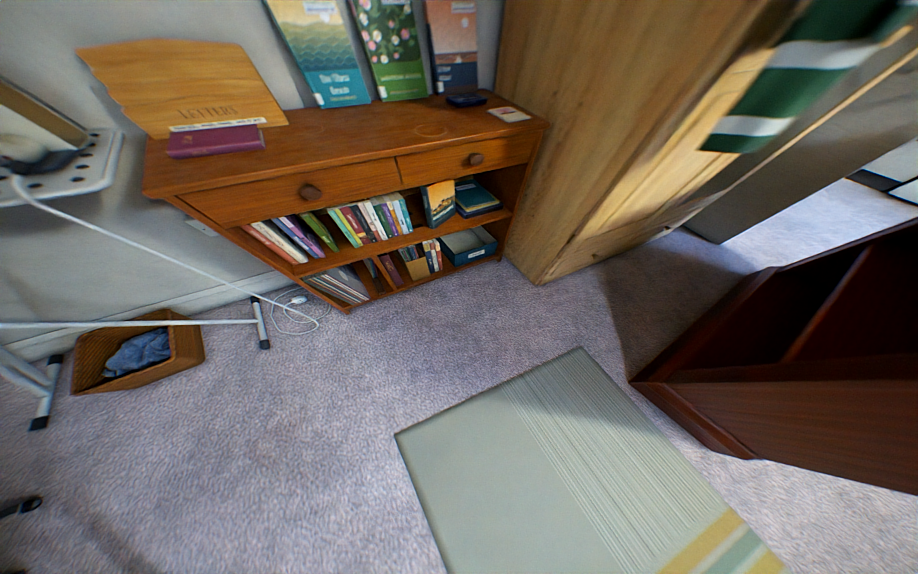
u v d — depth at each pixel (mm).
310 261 779
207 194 447
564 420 897
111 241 711
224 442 817
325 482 768
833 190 1953
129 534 684
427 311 1144
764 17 345
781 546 728
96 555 659
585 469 814
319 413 879
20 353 886
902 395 404
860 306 731
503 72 722
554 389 960
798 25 307
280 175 463
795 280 1158
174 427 835
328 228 871
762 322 1012
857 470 540
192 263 884
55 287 755
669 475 814
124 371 856
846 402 471
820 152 1021
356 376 959
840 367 487
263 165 454
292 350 1008
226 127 501
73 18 403
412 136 550
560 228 873
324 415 876
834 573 699
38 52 415
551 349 1060
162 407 868
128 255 765
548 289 1250
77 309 849
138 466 771
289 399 901
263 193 488
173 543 678
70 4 392
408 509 740
